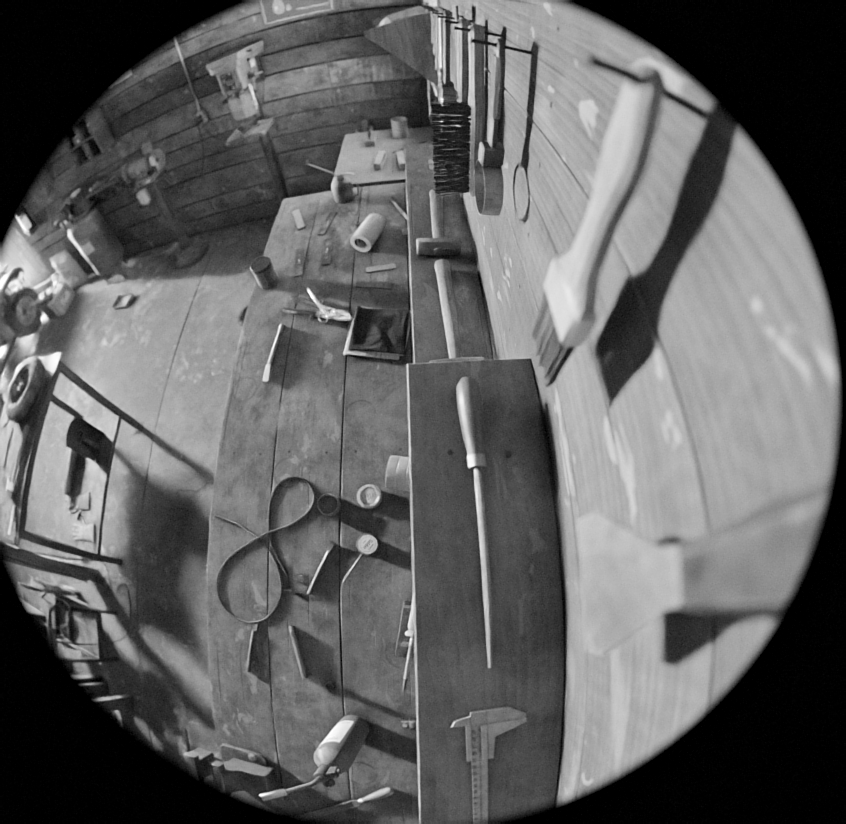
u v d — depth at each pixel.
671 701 0.119
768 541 0.056
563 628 0.316
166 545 1.751
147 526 1.802
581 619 0.278
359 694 0.704
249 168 2.418
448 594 0.345
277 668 0.737
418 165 1.065
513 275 0.506
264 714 0.673
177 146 2.070
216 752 1.182
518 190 0.413
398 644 0.756
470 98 0.396
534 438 0.409
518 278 0.480
